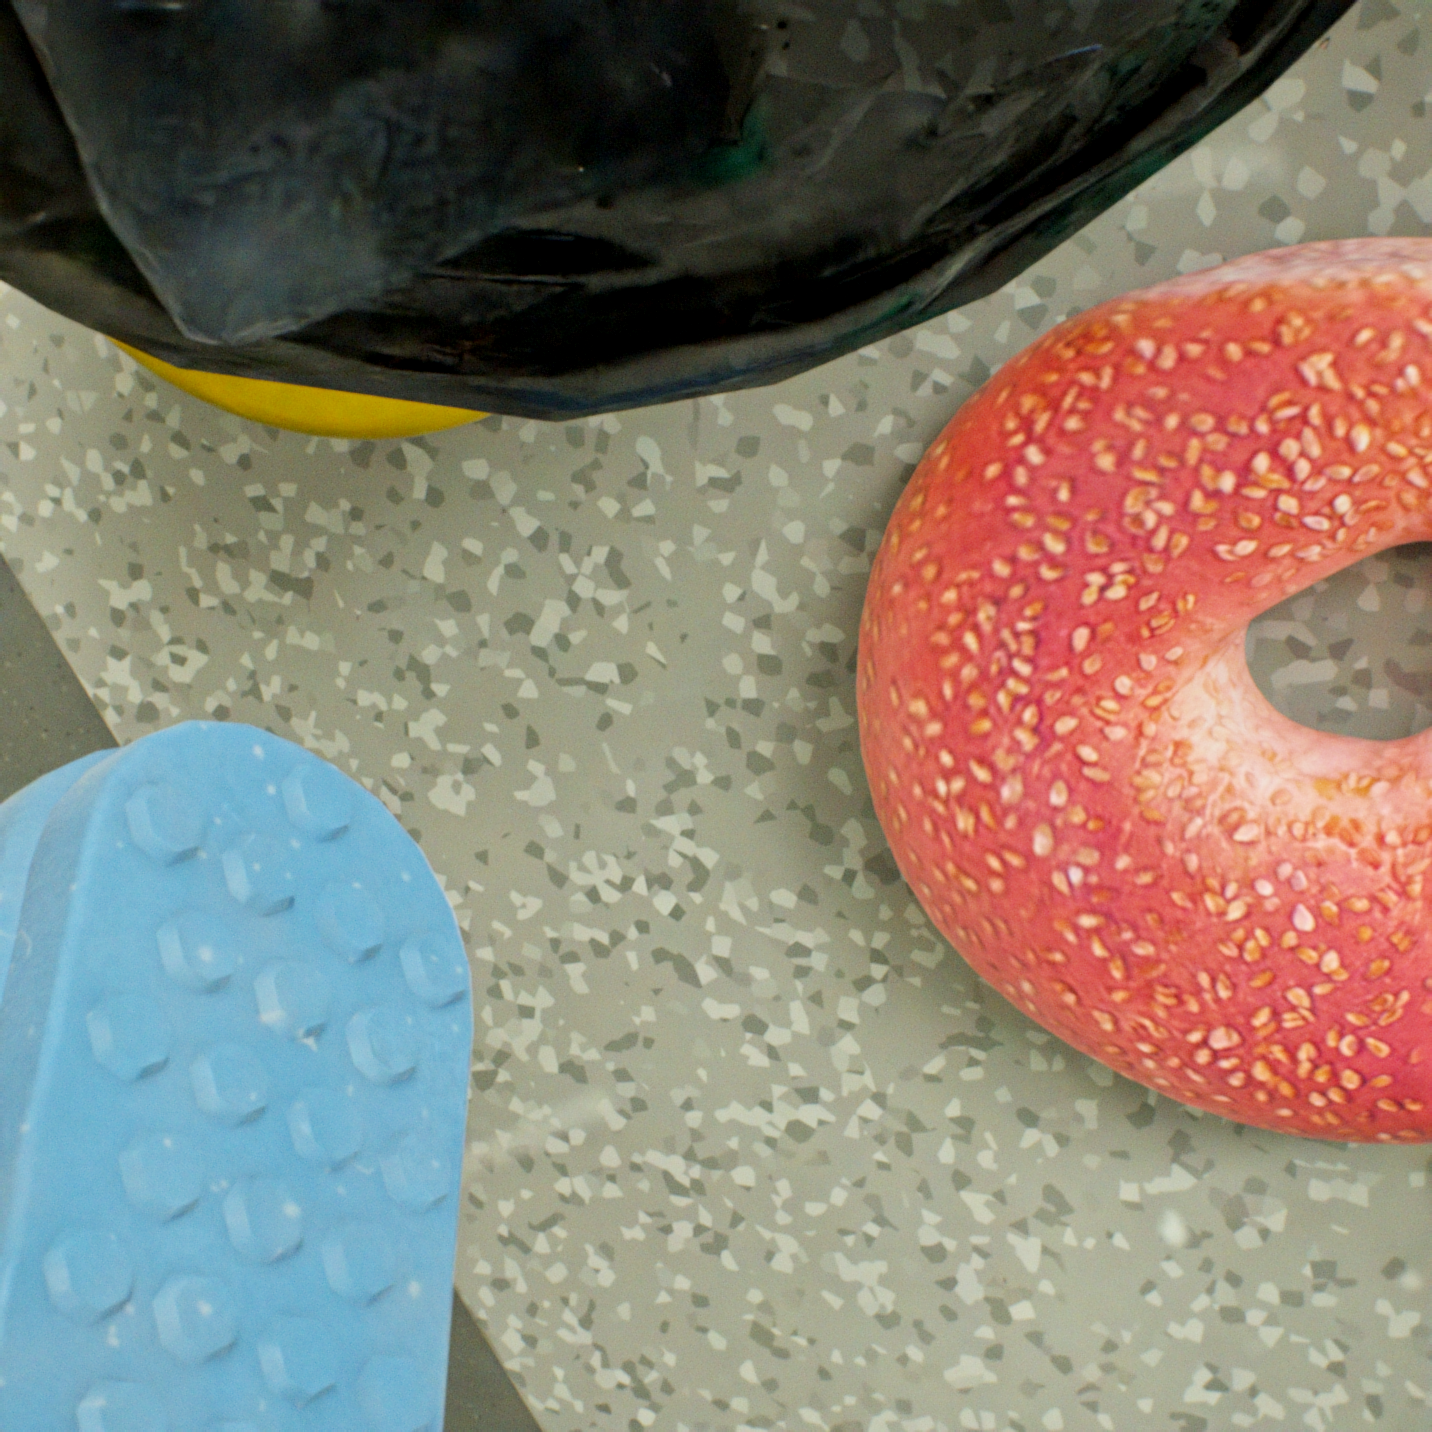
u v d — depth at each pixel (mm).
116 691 313
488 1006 308
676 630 281
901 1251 298
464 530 287
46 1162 81
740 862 288
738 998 294
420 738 299
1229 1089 245
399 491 288
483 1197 319
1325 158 238
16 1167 81
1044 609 235
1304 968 236
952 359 258
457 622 291
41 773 1527
